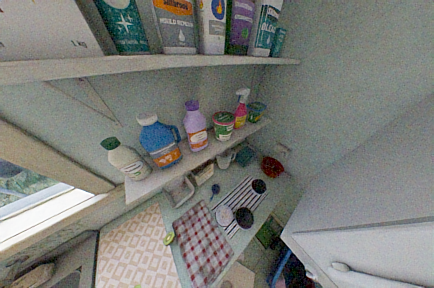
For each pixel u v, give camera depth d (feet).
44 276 1.198
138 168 1.123
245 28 0.969
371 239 0.571
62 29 0.407
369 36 1.052
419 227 0.411
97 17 0.659
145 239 1.640
